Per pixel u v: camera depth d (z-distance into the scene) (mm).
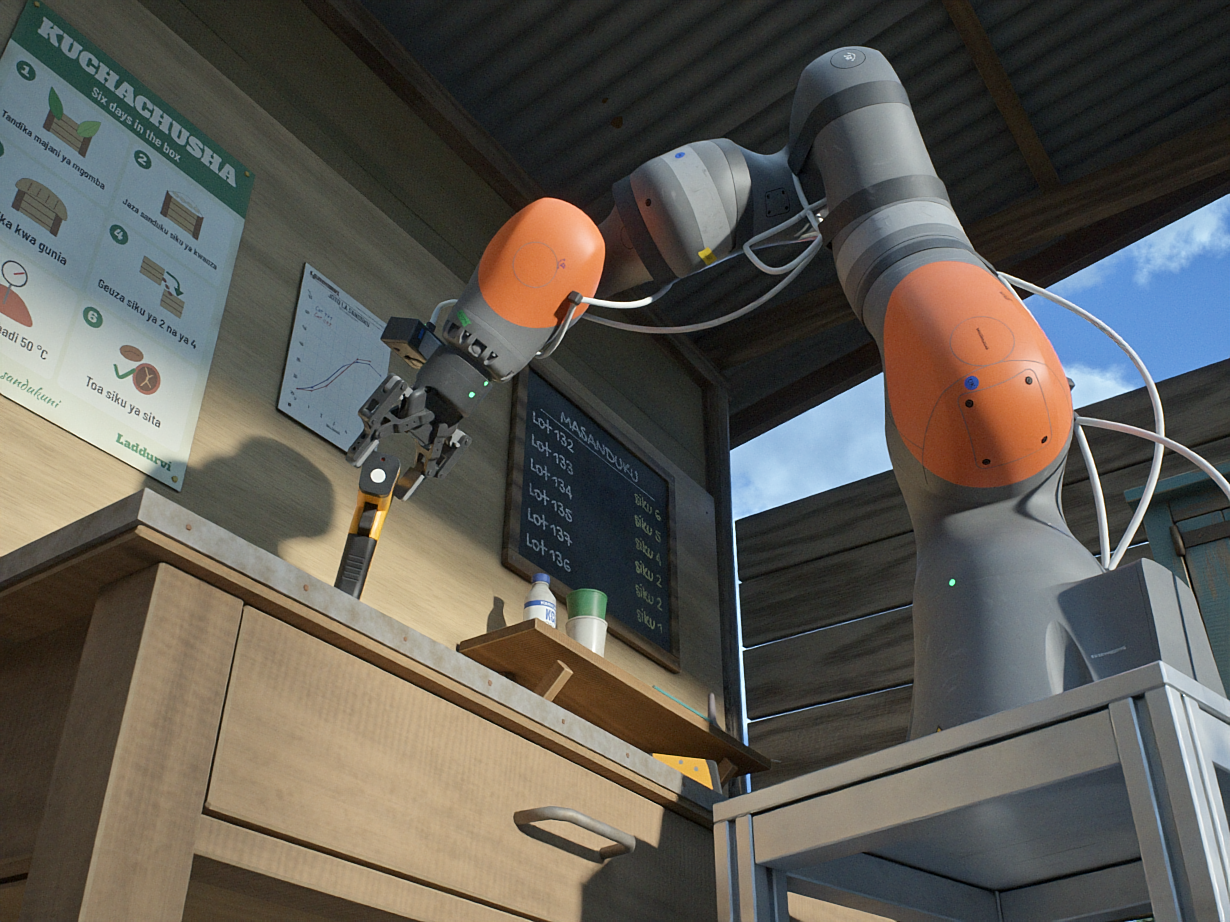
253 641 722
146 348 1648
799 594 2836
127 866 607
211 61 1994
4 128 1556
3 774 717
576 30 2606
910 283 1147
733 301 3337
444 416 1337
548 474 2404
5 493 1405
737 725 2771
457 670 845
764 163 1367
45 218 1571
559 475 2439
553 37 2612
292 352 1890
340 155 2218
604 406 2714
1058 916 1070
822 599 2793
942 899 1061
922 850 1014
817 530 2891
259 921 798
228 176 1895
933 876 1066
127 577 698
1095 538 2483
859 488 2878
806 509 2939
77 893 587
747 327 3330
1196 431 2464
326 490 1865
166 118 1818
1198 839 673
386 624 799
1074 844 1000
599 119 2790
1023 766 774
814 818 885
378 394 1281
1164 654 880
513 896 848
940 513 1122
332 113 2234
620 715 2228
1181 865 681
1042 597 954
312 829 715
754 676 2803
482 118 2760
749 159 1337
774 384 3643
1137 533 2437
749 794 938
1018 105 2871
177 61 1883
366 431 1288
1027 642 929
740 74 2766
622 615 2477
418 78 2466
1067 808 920
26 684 749
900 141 1260
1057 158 3105
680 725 2269
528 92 2714
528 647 1984
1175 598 942
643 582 2594
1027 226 2937
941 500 1123
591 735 960
